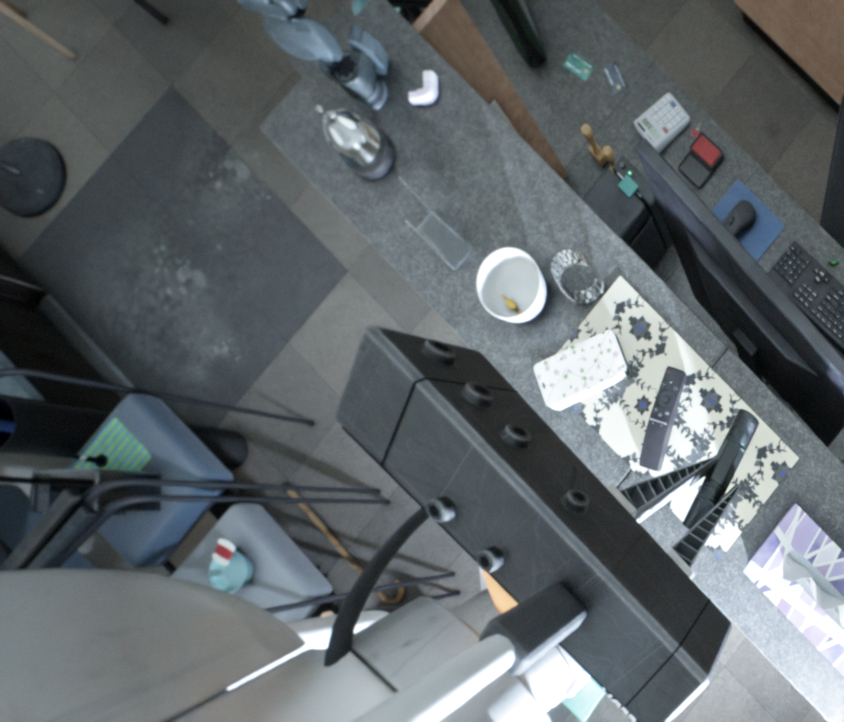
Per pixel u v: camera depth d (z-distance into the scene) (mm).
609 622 78
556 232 505
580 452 493
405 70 514
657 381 494
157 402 1150
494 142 510
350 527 1557
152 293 1597
